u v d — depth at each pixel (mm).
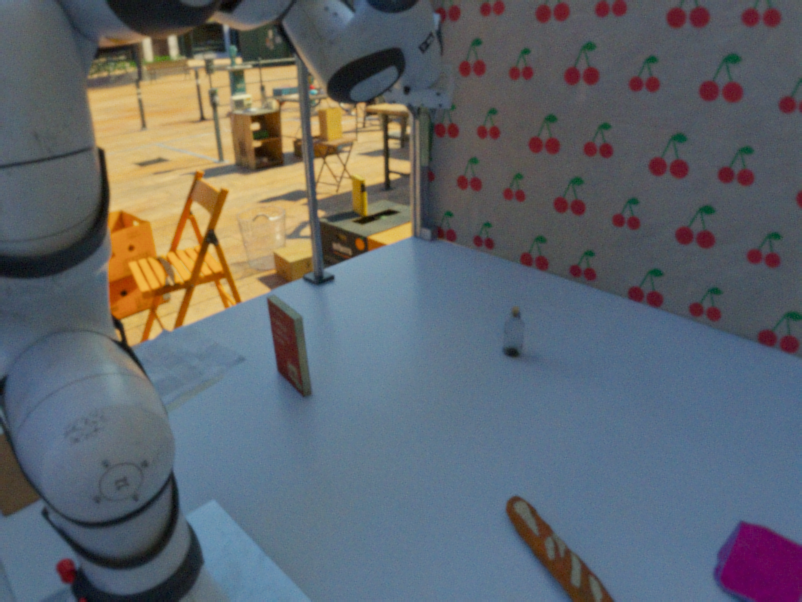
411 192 1613
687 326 1149
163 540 454
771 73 886
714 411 887
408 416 910
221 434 873
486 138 1404
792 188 931
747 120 949
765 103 914
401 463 811
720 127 991
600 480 763
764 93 908
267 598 597
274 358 1077
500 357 1063
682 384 961
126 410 331
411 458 820
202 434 873
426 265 1473
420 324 1187
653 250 1186
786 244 973
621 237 1232
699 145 1034
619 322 1174
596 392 952
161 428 351
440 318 1209
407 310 1246
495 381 993
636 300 1258
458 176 1516
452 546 672
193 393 974
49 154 301
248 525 706
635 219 1192
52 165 304
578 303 1258
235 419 908
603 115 1159
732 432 835
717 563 615
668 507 708
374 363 1055
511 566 641
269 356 1084
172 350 1105
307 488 767
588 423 878
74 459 306
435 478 781
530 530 662
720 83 960
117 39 342
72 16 317
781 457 773
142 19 311
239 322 1212
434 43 716
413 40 660
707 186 1051
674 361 1030
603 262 1288
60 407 318
